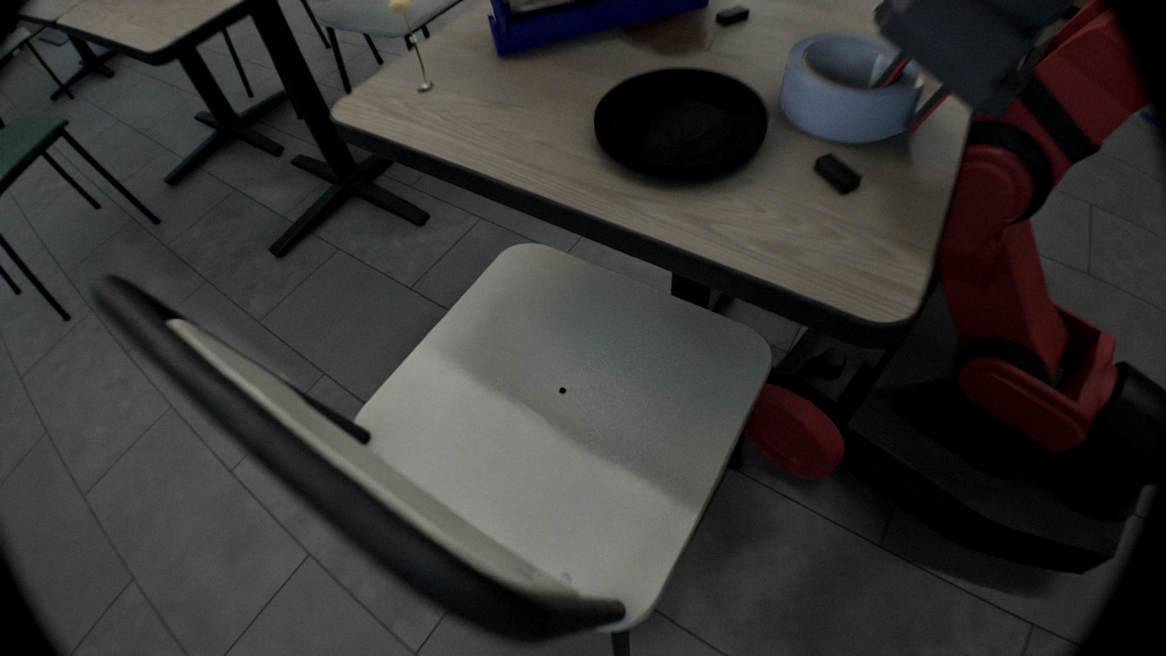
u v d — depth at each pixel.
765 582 0.905
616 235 0.423
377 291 1.427
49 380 1.378
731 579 0.915
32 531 1.091
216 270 1.560
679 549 0.534
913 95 0.417
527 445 0.629
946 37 0.350
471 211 1.577
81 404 1.311
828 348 0.890
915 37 0.365
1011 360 0.737
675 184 0.438
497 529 0.569
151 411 1.273
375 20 1.423
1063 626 0.766
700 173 0.424
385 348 1.309
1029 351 0.726
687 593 0.911
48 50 3.350
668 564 0.527
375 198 1.590
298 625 0.940
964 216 0.641
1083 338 0.771
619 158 0.443
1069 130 0.524
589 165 0.466
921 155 0.428
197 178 1.883
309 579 0.992
